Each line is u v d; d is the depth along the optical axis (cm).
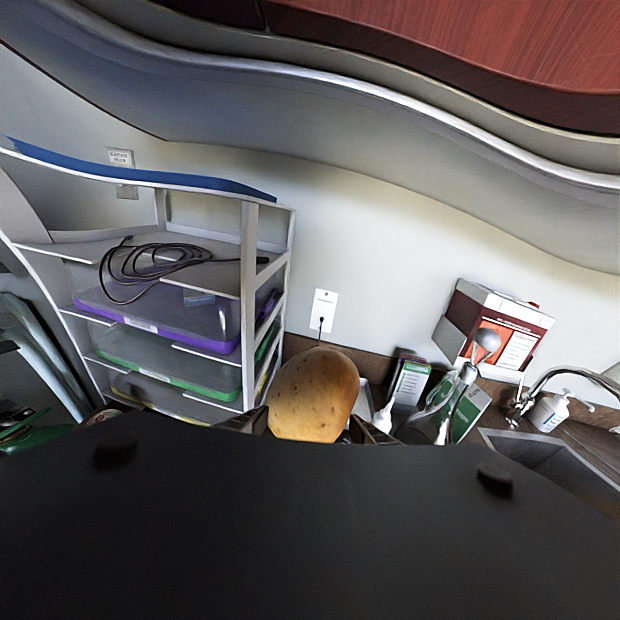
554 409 50.2
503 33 7.9
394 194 39.1
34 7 11.9
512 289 44.7
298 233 44.0
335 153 29.9
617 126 9.9
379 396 54.8
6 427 31.7
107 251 21.6
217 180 17.9
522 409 50.8
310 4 7.9
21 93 34.7
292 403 10.1
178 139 34.5
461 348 40.0
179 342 24.6
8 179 18.8
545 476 52.5
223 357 24.5
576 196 14.3
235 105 19.2
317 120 20.1
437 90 10.6
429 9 7.7
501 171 16.7
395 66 10.0
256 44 10.4
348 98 13.3
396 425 47.1
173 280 20.1
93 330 61.9
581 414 60.2
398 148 21.5
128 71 15.0
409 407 51.3
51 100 34.5
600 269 38.2
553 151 11.7
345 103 15.5
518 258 41.3
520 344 38.8
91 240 25.9
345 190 39.6
